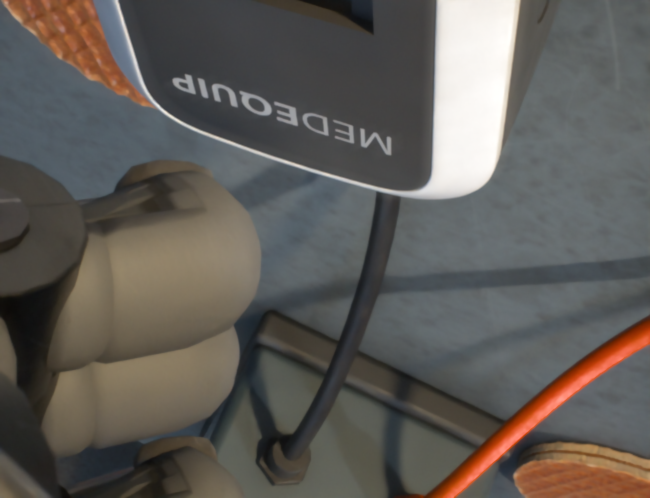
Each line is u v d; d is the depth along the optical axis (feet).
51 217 0.235
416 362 1.298
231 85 0.584
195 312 0.251
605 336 1.073
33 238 0.229
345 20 0.508
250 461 1.269
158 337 0.250
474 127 0.547
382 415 1.316
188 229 0.248
